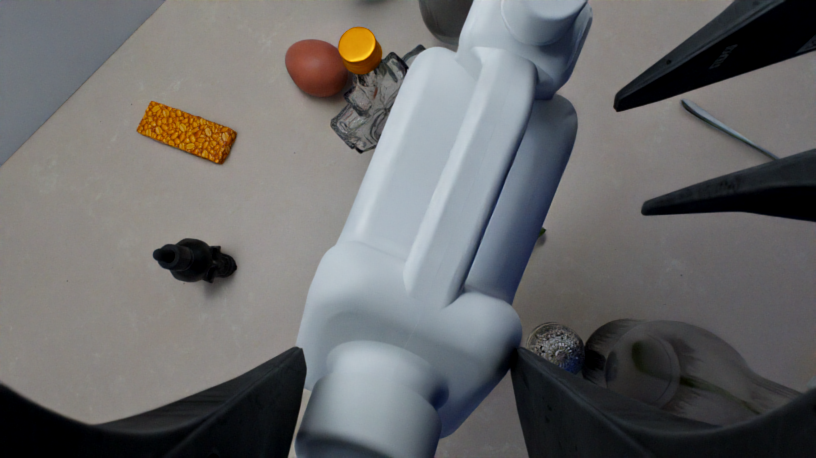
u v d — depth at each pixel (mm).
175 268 488
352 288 140
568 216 511
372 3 589
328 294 143
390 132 176
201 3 629
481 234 141
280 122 583
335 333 152
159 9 639
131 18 623
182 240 525
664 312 481
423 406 141
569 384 107
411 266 141
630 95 162
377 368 146
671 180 500
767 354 461
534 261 509
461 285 141
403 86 179
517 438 485
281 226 562
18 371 588
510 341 144
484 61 163
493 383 151
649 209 156
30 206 623
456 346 141
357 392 137
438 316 139
